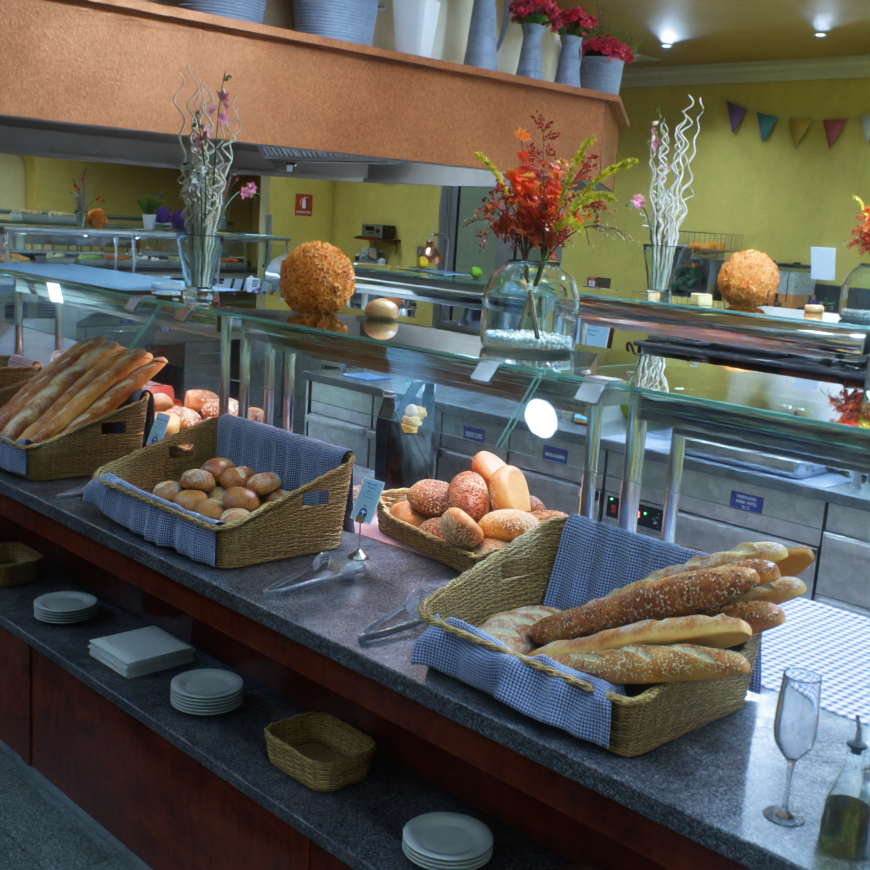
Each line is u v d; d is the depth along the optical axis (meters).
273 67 4.153
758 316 4.067
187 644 3.103
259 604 2.374
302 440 2.897
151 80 3.835
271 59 4.141
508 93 5.001
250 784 2.464
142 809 2.881
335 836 2.280
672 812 1.654
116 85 3.753
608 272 9.243
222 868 2.628
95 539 2.864
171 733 2.683
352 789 2.470
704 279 7.994
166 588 2.693
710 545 4.052
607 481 4.373
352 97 4.423
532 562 2.289
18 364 3.964
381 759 2.615
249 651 3.003
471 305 4.974
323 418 5.539
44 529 3.138
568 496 4.504
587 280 9.338
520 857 2.248
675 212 4.441
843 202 7.775
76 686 3.089
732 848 1.585
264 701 2.881
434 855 2.159
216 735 2.680
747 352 7.843
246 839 2.544
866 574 3.647
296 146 4.285
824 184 7.861
